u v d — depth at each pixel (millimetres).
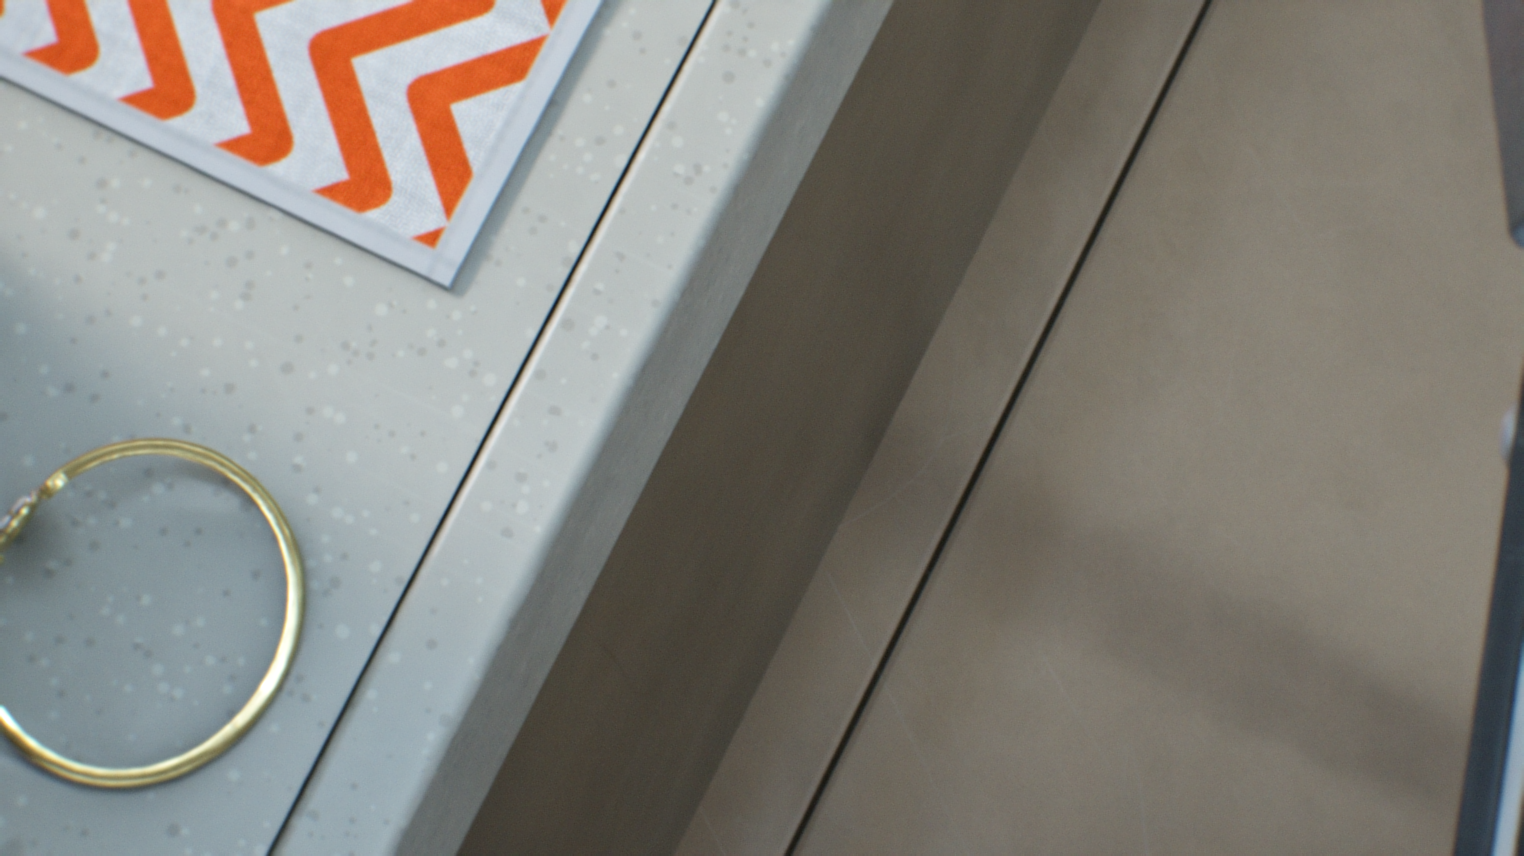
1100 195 1583
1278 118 1590
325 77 751
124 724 723
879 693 1535
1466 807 277
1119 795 1524
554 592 758
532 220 746
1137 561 1547
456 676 725
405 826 720
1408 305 1571
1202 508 1552
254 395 738
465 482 735
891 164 1156
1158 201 1582
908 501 1554
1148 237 1579
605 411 737
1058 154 1588
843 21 779
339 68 751
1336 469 1555
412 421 737
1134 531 1550
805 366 1175
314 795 720
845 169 1075
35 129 752
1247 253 1577
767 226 803
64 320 742
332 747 722
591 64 753
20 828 719
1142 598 1543
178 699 724
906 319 1364
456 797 756
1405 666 1535
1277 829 1520
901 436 1560
